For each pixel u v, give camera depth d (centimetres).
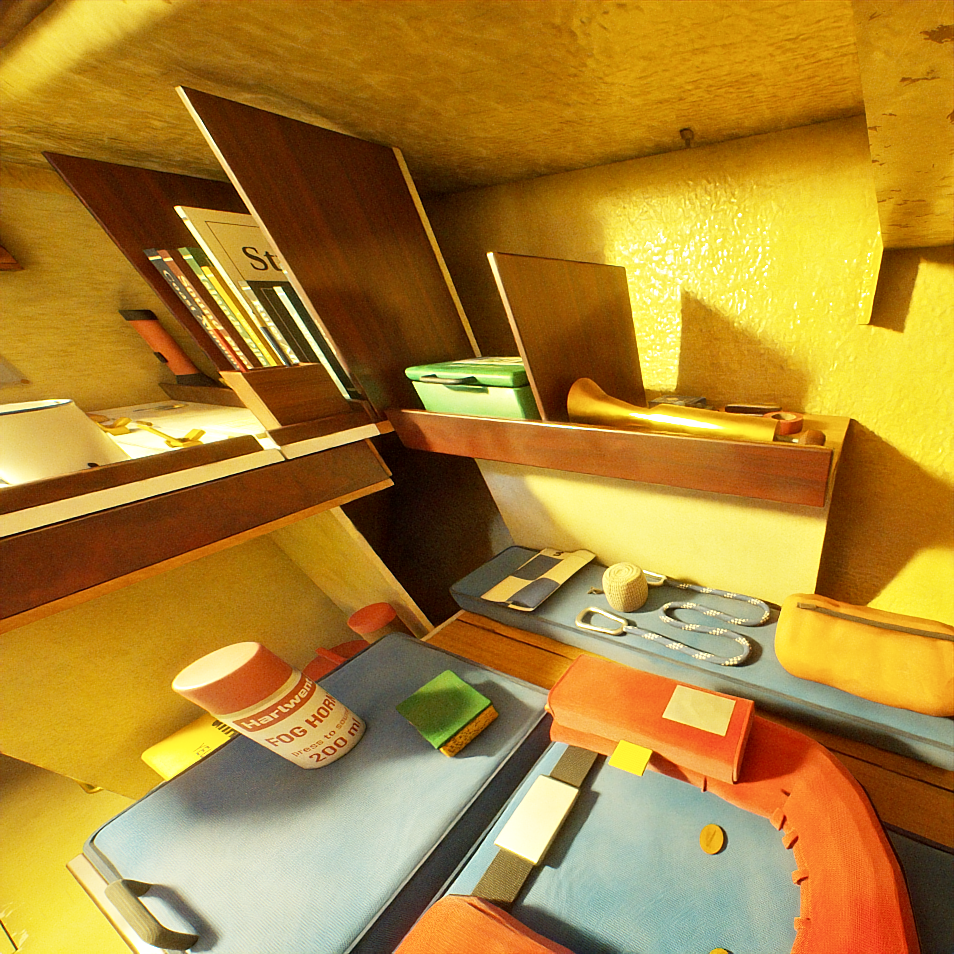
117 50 35.3
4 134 51.6
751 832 36.8
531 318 43.7
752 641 57.3
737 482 42.1
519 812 37.5
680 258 61.0
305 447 51.2
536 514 75.5
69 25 33.9
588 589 68.9
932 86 10.9
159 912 33.2
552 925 31.5
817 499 39.7
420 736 45.9
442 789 40.7
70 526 36.7
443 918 28.4
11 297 64.0
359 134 50.4
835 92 40.0
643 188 57.8
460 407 56.4
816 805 33.5
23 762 93.3
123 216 56.8
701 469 42.9
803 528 53.7
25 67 39.0
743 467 40.7
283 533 69.5
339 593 79.6
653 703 38.1
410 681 53.0
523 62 36.3
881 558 64.2
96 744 60.2
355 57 35.9
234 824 38.5
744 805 35.5
